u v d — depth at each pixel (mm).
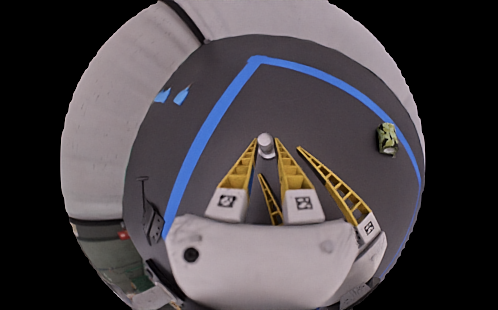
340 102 162
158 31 150
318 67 184
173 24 169
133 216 332
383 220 87
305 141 180
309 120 182
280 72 214
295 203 56
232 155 216
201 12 151
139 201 314
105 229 690
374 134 127
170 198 253
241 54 265
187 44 334
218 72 274
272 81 216
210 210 59
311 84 187
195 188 232
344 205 67
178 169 255
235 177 86
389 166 102
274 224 95
